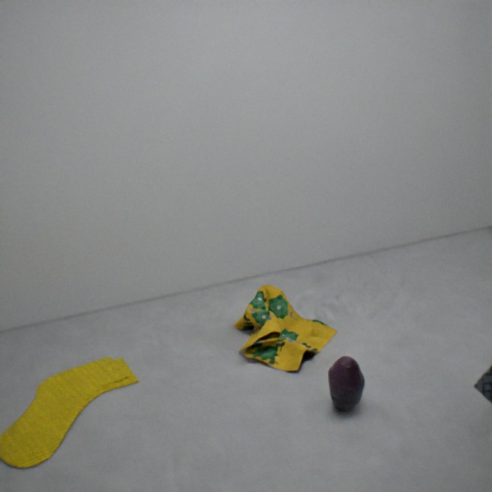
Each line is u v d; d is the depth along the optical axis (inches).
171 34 59.51
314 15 63.29
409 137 71.03
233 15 60.78
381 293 67.49
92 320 64.24
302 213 69.72
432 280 69.34
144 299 66.91
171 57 60.15
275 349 59.71
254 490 47.67
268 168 66.79
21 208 60.06
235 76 62.65
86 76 58.27
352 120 68.16
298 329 62.28
